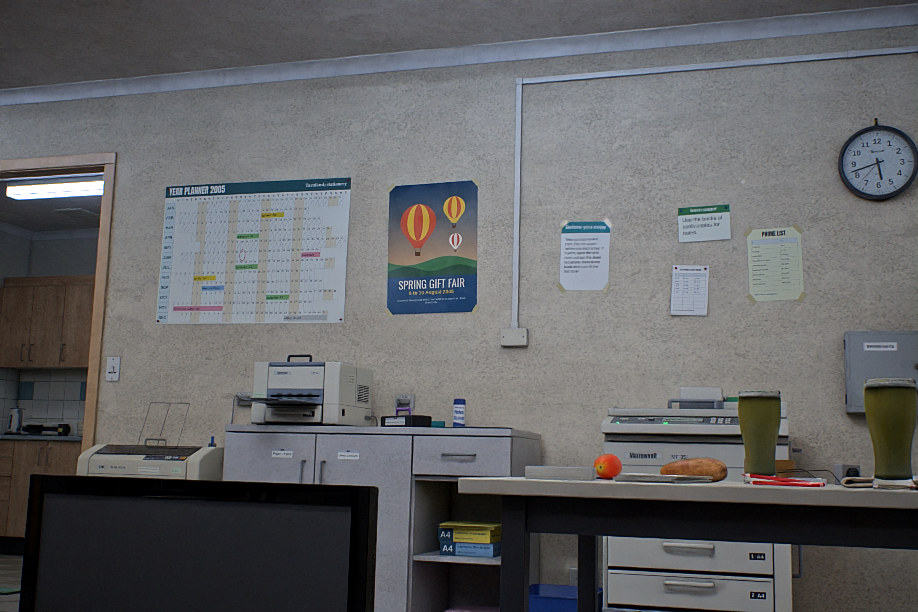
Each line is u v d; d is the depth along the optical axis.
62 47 4.918
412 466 4.064
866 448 4.085
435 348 4.660
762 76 4.424
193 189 5.141
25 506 7.984
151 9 4.475
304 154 4.999
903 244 4.160
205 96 5.210
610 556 3.613
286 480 4.184
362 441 4.116
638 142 4.535
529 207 4.633
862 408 4.019
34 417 8.760
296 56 4.952
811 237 4.266
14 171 5.475
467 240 4.693
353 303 4.808
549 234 4.588
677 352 4.351
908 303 4.121
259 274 4.967
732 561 3.496
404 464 4.052
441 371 4.635
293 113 5.051
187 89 5.247
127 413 5.063
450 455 3.970
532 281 4.578
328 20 4.539
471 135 4.766
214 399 4.939
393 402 4.678
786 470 2.163
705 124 4.463
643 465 3.627
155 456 4.429
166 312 5.082
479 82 4.794
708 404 3.723
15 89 5.483
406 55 4.876
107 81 5.328
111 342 5.150
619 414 3.748
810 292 4.234
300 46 4.831
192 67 5.126
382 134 4.896
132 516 2.667
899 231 4.172
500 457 3.947
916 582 3.963
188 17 4.546
